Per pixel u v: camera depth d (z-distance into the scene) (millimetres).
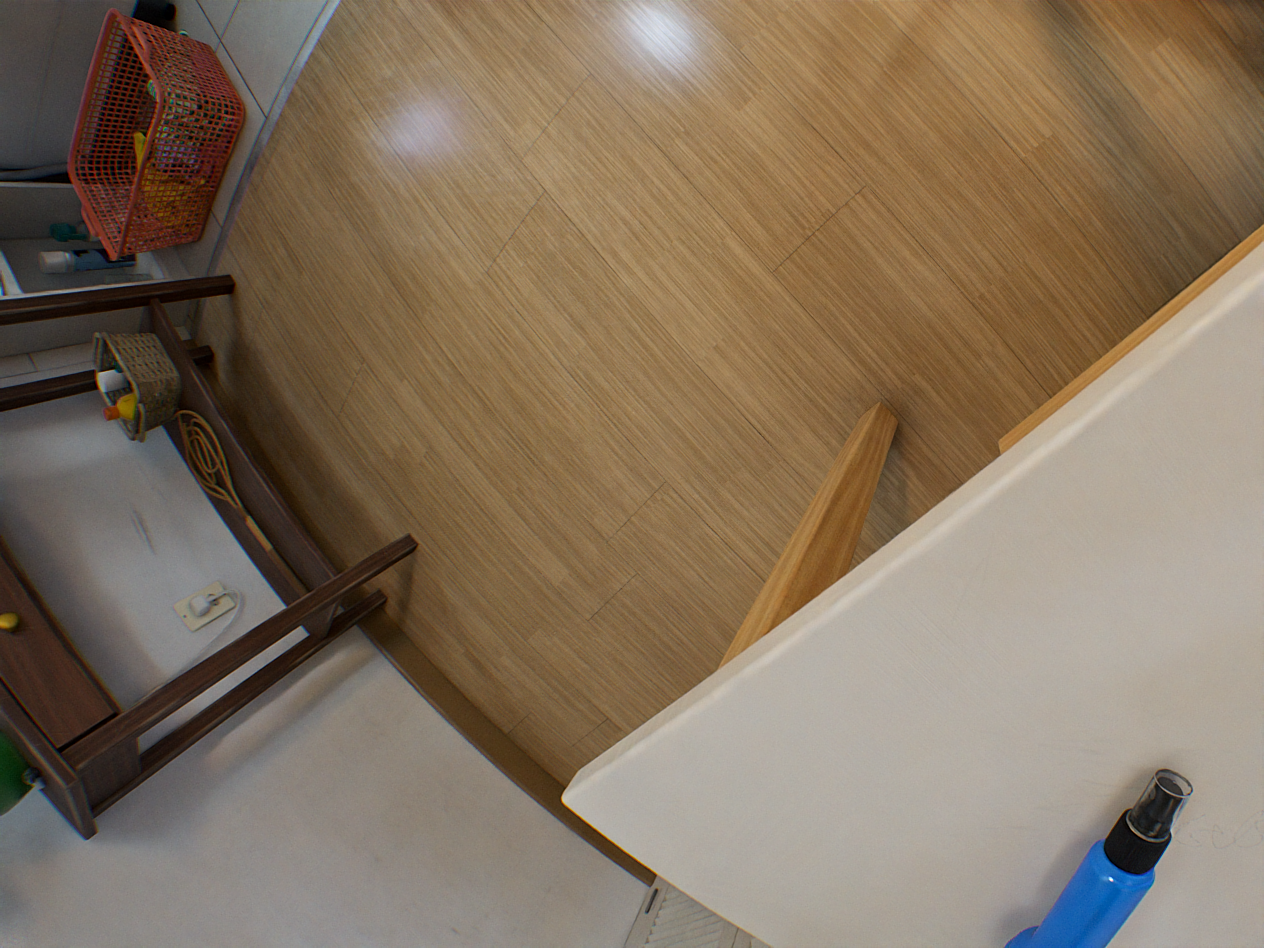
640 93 806
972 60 774
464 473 1022
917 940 251
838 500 564
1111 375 177
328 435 1026
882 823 221
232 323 962
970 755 207
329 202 870
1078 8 739
